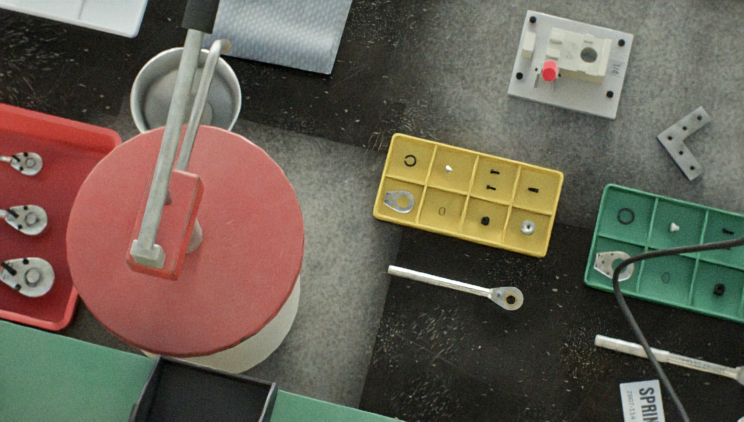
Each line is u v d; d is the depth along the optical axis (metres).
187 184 1.442
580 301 1.787
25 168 1.801
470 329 1.781
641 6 1.867
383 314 1.785
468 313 1.785
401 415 1.759
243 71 1.852
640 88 1.844
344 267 1.798
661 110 1.838
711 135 1.831
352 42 1.859
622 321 1.782
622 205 1.809
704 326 1.780
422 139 1.819
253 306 1.547
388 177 1.813
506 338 1.778
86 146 1.820
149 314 1.545
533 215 1.807
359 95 1.844
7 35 1.864
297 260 1.558
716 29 1.860
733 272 1.791
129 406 1.492
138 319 1.544
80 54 1.858
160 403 1.488
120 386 1.496
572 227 1.807
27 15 1.869
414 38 1.860
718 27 1.861
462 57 1.854
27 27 1.866
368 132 1.834
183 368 1.496
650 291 1.786
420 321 1.783
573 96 1.834
